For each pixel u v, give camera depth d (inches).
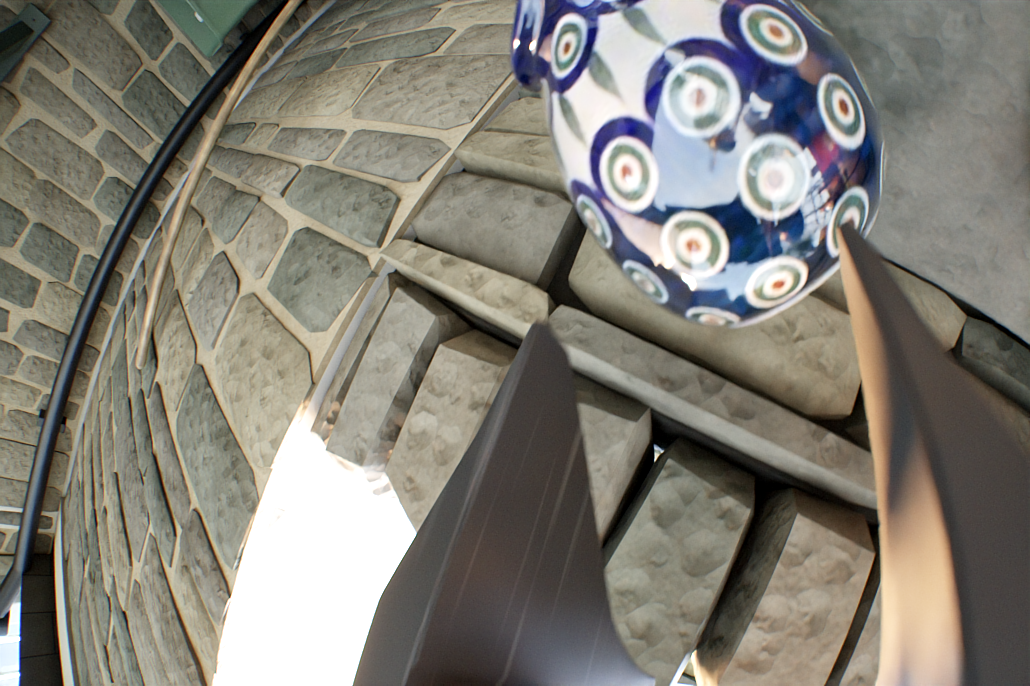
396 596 2.26
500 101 14.99
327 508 13.93
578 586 3.23
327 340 12.14
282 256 14.84
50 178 13.10
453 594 2.19
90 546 13.37
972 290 6.12
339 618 16.11
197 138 29.53
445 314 11.47
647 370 8.75
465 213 12.31
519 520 2.79
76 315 19.72
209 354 14.42
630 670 3.77
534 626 2.70
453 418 9.93
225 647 9.11
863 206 3.33
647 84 3.22
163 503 11.75
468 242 11.99
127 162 21.51
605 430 8.96
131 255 25.79
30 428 14.69
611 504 8.86
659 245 4.05
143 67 18.70
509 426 2.87
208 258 18.02
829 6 3.88
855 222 3.40
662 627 7.49
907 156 5.08
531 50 4.33
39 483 14.74
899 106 4.47
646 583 8.05
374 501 16.76
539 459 3.09
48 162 12.34
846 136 2.97
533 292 10.16
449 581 2.19
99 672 9.18
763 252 3.56
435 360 10.56
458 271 11.01
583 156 4.09
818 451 7.42
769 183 3.17
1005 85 2.81
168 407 14.47
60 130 12.54
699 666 7.68
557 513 3.16
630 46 3.20
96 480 15.93
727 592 8.66
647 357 8.95
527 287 10.20
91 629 10.74
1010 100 2.90
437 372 10.44
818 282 3.99
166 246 15.54
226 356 13.24
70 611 12.29
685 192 3.50
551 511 3.11
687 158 3.32
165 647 8.76
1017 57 2.38
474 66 15.77
